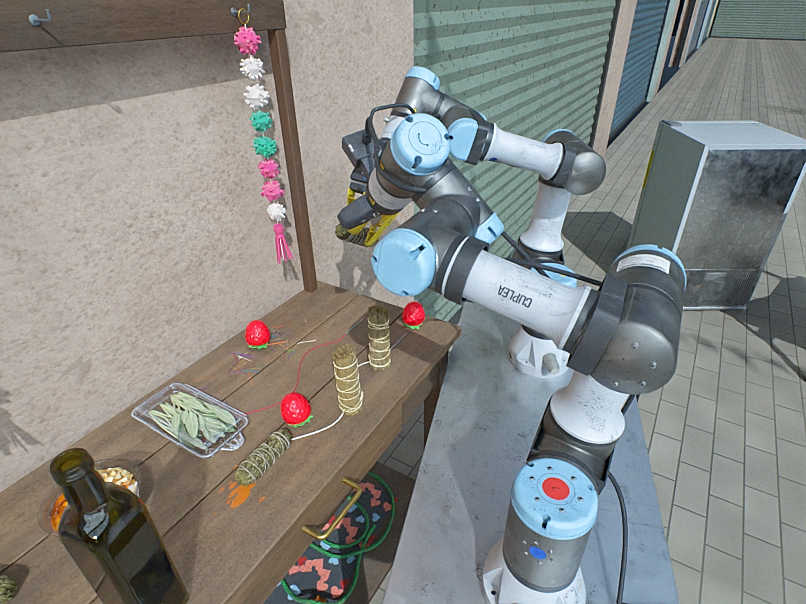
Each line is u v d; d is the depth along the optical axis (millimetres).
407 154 508
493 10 1907
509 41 2112
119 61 717
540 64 2527
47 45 585
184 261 906
